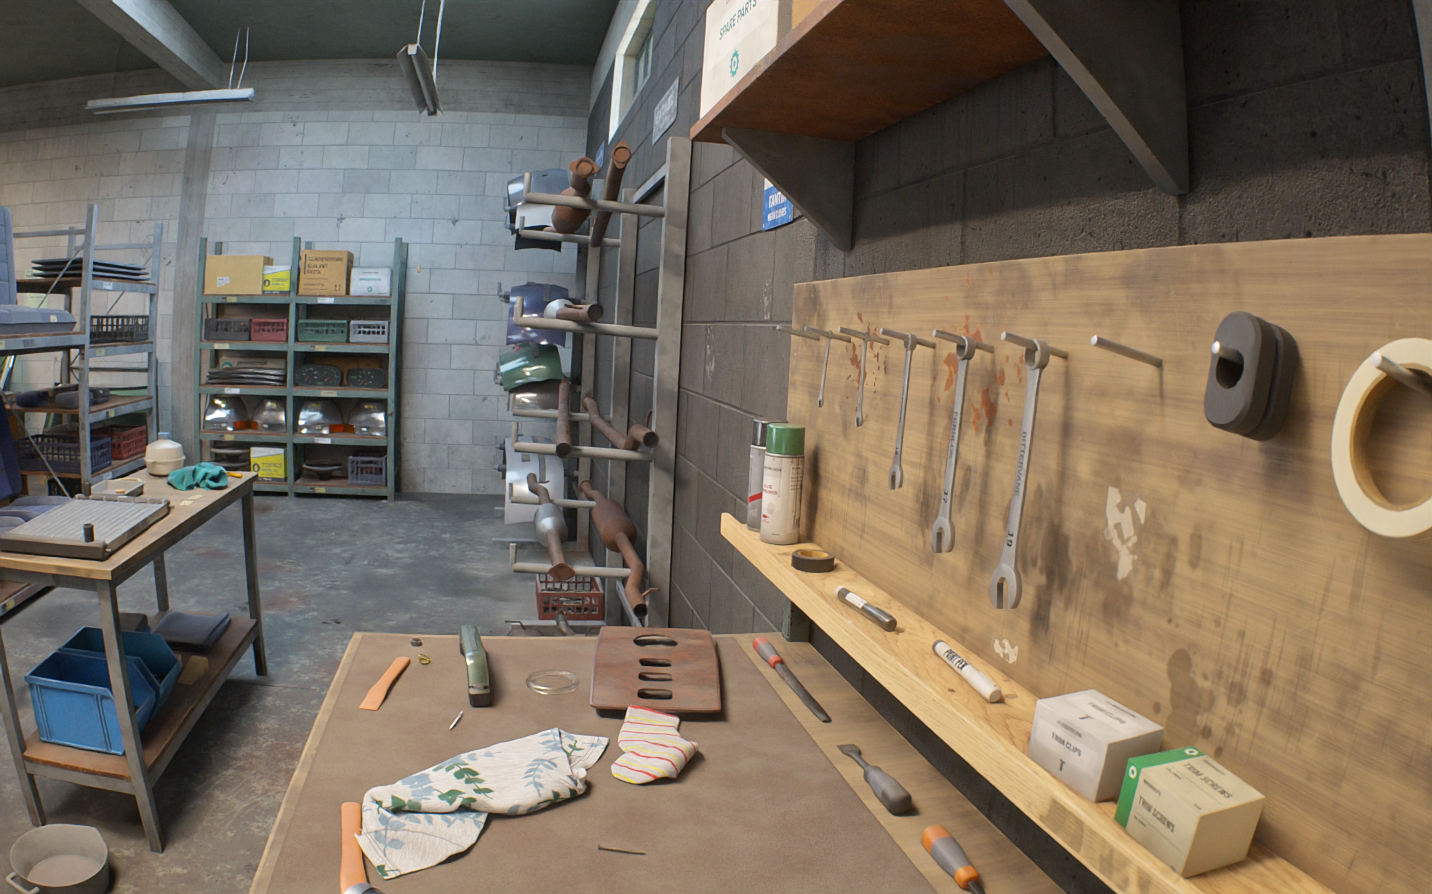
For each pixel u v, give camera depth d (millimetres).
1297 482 477
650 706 1153
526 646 1399
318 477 6476
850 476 1233
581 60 6676
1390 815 357
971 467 907
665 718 1140
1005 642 821
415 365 6739
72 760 1632
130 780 1659
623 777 973
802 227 1645
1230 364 497
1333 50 474
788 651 1477
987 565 865
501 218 6792
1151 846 471
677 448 2745
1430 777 334
